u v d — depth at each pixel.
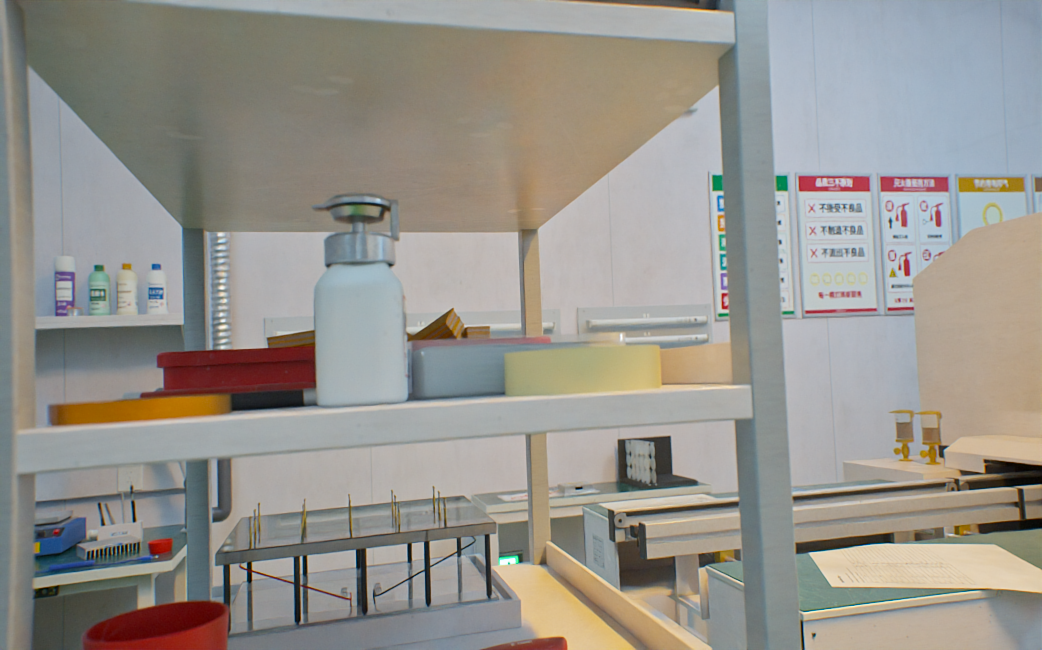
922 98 4.142
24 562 0.387
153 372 3.122
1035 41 4.340
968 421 2.335
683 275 3.740
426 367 0.550
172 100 0.535
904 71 4.122
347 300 0.471
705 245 3.778
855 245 3.988
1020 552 1.369
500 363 0.567
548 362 0.474
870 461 2.449
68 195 3.079
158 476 3.071
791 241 3.891
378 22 0.436
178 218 0.885
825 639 1.095
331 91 0.532
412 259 3.408
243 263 3.229
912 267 4.068
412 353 0.596
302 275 3.286
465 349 0.559
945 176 4.145
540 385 0.476
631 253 3.677
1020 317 2.157
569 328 3.578
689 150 3.782
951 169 4.166
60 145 3.081
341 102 0.553
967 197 4.178
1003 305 2.207
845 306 3.955
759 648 0.482
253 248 3.242
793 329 3.878
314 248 3.304
